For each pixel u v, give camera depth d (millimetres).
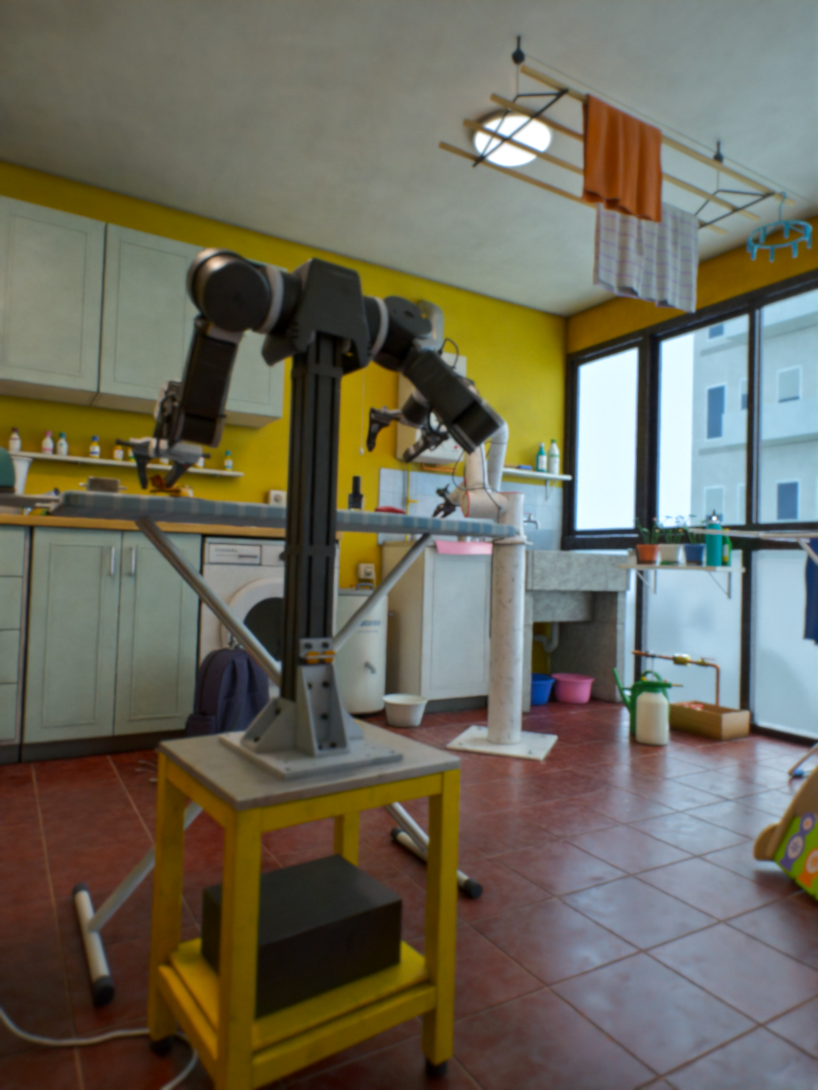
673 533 3895
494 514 2997
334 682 1085
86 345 2861
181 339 3056
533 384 4498
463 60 2312
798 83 2371
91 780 2359
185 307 3064
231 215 3408
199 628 2845
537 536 4489
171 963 1083
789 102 2468
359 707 3382
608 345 4319
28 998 1198
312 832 1968
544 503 4523
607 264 2474
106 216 3203
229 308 1006
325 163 2937
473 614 3668
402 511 1680
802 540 2608
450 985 1058
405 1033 1140
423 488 4052
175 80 2453
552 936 1453
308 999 983
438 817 1058
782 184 2987
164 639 2736
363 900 1068
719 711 3411
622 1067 1077
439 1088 1022
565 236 3517
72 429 3120
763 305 3451
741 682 3448
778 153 2768
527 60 2303
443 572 3574
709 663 3539
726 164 2854
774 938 1472
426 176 3011
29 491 3031
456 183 3059
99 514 1394
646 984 1295
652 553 3796
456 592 3614
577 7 2079
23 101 2593
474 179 3023
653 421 4049
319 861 1202
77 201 3142
